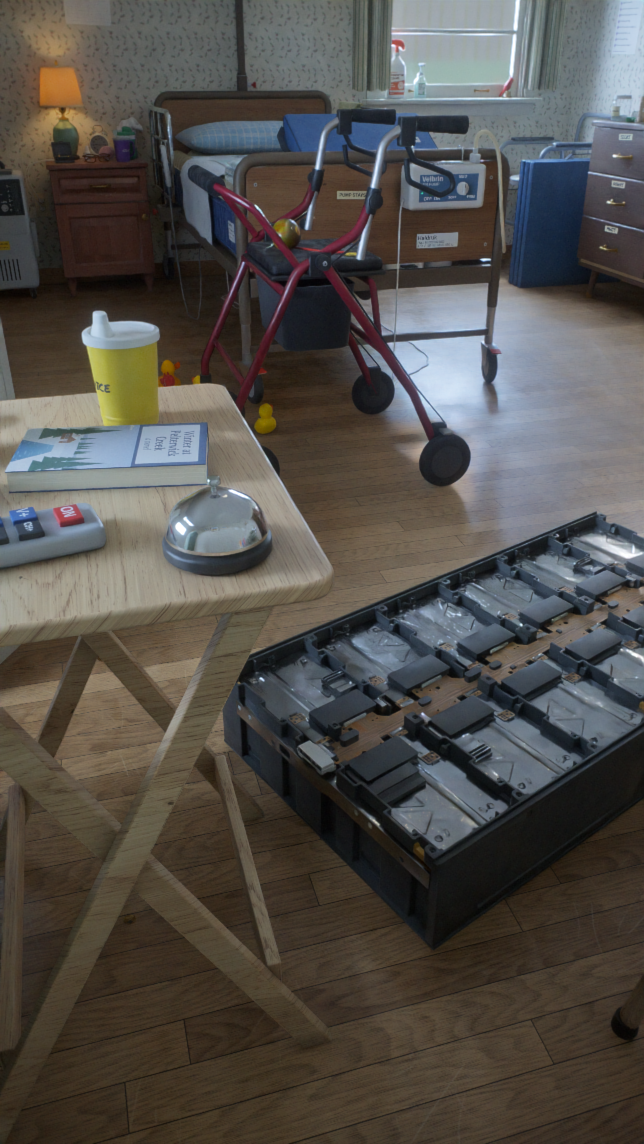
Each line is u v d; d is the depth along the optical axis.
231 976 0.909
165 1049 1.008
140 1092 0.966
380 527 2.176
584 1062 0.995
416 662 1.419
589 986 1.078
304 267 2.056
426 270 2.970
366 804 1.169
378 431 2.764
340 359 3.469
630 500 2.313
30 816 1.326
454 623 1.542
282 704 1.342
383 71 4.612
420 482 2.417
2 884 1.215
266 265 2.182
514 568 1.694
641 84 4.424
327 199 2.775
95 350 0.857
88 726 1.510
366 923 1.158
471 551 2.065
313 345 2.256
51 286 4.682
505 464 2.528
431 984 1.080
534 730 1.289
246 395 2.170
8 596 0.617
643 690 1.377
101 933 0.796
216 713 0.710
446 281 3.009
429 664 1.414
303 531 0.704
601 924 1.156
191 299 4.406
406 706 1.338
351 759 1.216
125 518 0.725
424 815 1.143
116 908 0.786
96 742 1.474
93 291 4.572
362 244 2.070
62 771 0.734
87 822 0.755
